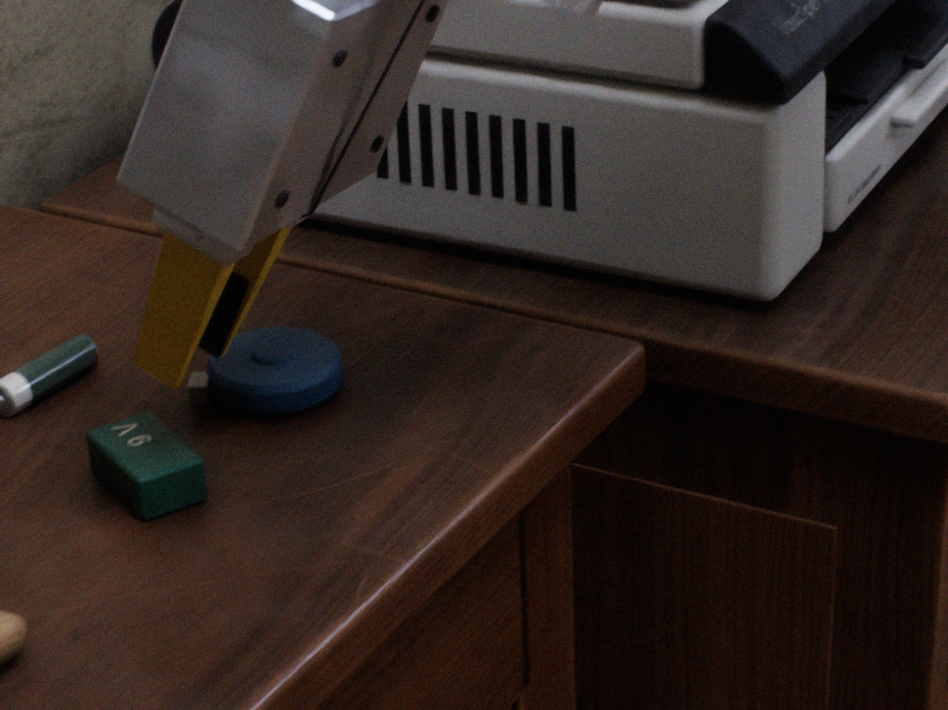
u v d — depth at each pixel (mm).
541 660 933
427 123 1046
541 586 919
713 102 975
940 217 1092
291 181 724
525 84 1013
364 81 739
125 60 1229
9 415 864
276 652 722
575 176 1021
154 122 712
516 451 829
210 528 790
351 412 860
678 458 1028
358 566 765
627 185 1010
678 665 1077
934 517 972
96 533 790
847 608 1015
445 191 1058
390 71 759
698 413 1012
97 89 1212
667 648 1076
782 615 1033
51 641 731
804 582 1020
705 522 1034
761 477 1009
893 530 985
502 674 903
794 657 1040
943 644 1009
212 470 826
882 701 1026
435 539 781
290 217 743
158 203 720
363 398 870
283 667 715
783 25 976
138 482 787
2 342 924
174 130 710
